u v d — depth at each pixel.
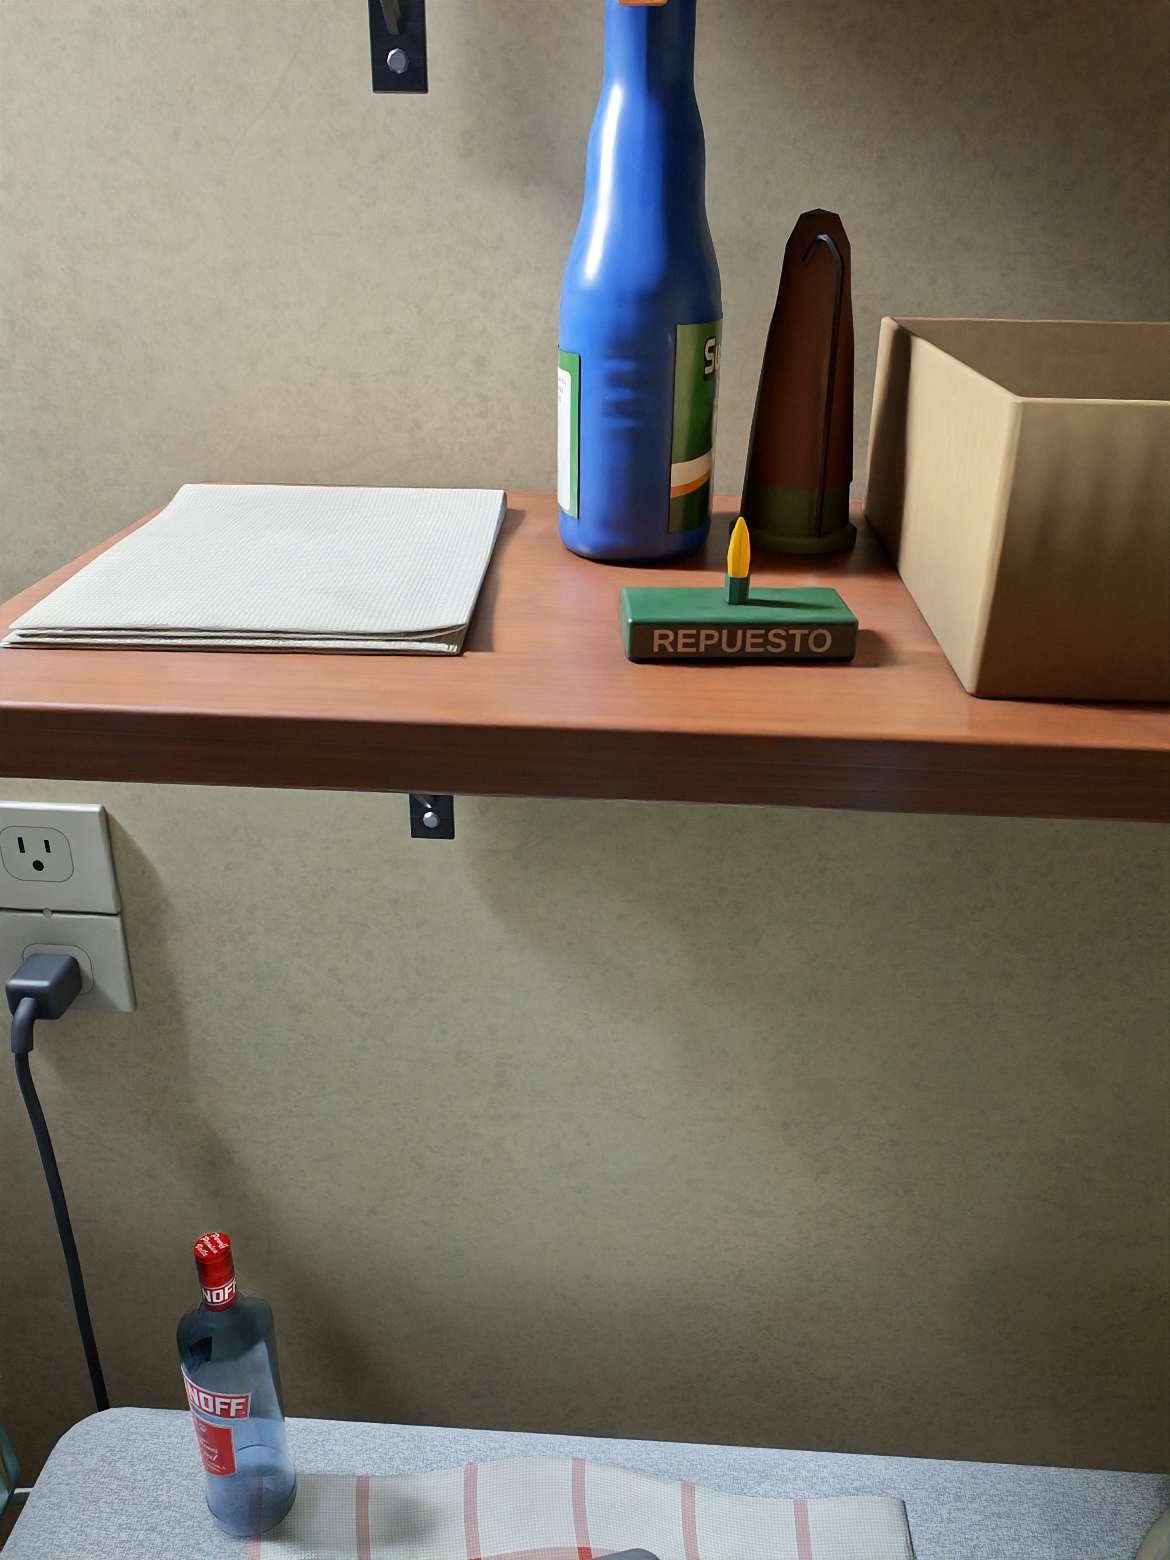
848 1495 0.596
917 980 0.609
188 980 0.636
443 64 0.458
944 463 0.344
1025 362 0.460
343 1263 0.710
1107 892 0.583
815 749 0.289
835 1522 0.582
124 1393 0.767
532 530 0.453
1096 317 0.480
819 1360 0.719
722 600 0.338
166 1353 0.750
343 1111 0.665
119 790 0.592
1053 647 0.301
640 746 0.292
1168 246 0.469
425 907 0.609
